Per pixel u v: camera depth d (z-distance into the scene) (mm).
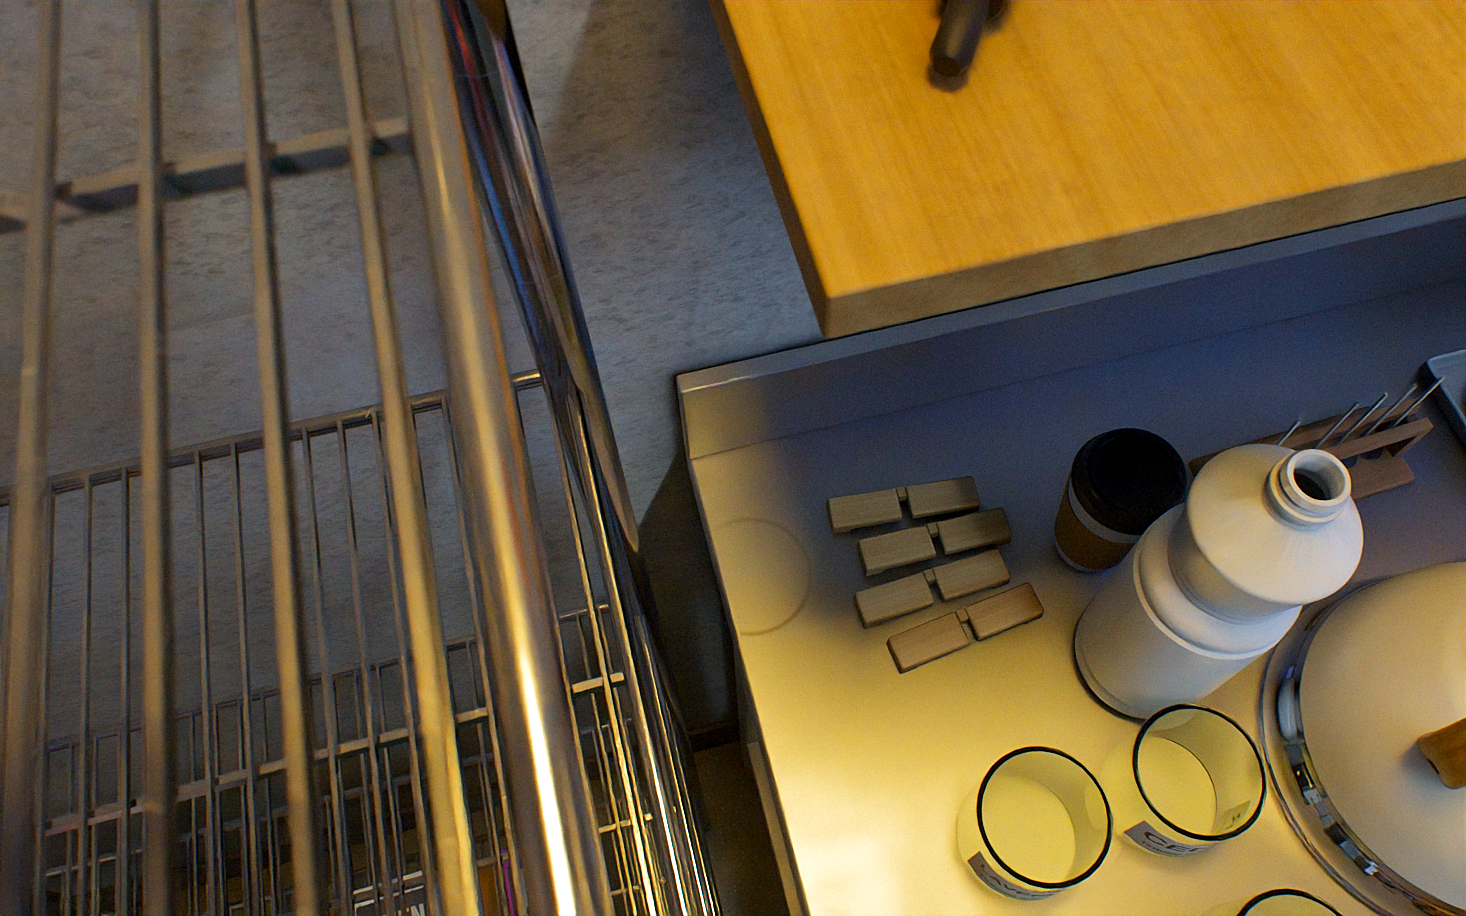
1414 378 791
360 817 1413
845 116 315
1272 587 487
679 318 639
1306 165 308
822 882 635
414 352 601
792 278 635
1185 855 626
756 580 718
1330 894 634
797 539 731
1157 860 642
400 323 577
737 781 1539
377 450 445
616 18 445
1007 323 709
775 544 730
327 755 394
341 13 164
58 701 869
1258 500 487
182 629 818
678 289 615
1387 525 739
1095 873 638
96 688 867
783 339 689
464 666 1040
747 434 747
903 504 743
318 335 568
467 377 136
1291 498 466
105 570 715
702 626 1121
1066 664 694
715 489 747
